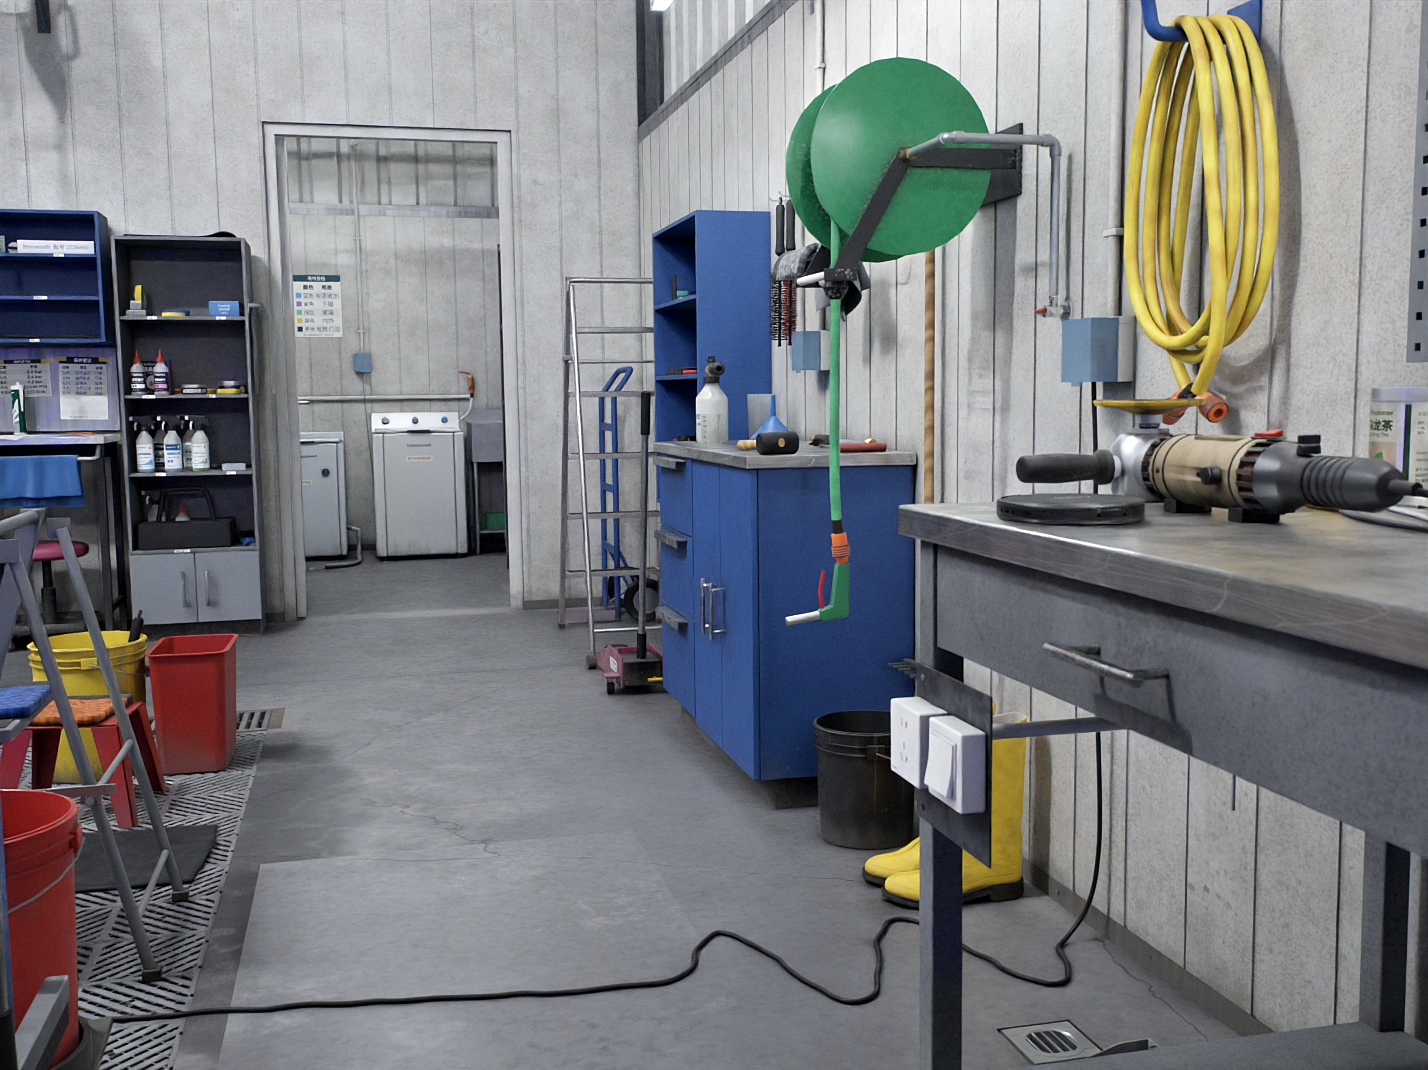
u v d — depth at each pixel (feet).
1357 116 6.272
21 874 6.029
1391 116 6.069
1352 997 6.525
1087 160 8.564
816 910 9.204
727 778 12.359
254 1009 7.787
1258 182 6.686
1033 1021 7.566
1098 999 7.829
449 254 30.685
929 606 5.313
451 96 21.081
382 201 30.572
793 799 11.450
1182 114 7.576
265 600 20.628
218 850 10.587
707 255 14.956
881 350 12.039
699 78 17.885
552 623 20.793
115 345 20.278
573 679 16.710
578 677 16.824
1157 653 3.815
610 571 20.063
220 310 19.671
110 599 19.246
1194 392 6.891
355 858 10.354
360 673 17.235
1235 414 7.213
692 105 18.319
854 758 10.319
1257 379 7.027
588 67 21.535
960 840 5.091
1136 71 8.001
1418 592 2.994
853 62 12.447
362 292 30.316
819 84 13.200
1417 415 5.435
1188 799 7.779
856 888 9.601
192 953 8.658
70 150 19.887
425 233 30.517
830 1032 7.461
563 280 21.761
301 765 12.981
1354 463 4.052
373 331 30.451
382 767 12.872
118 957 8.596
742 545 11.384
